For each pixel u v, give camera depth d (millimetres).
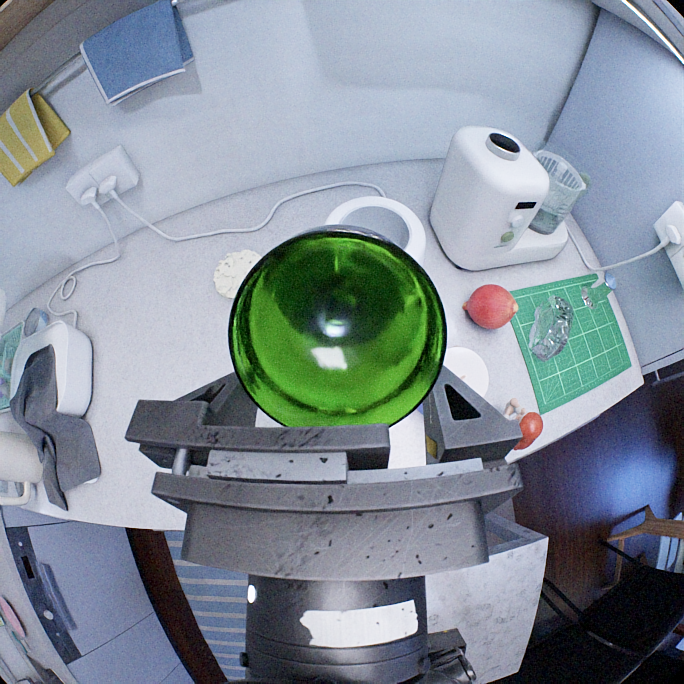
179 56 220
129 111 307
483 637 343
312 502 67
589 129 359
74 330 434
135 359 477
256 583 63
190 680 704
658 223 269
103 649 426
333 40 298
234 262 508
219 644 922
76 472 394
